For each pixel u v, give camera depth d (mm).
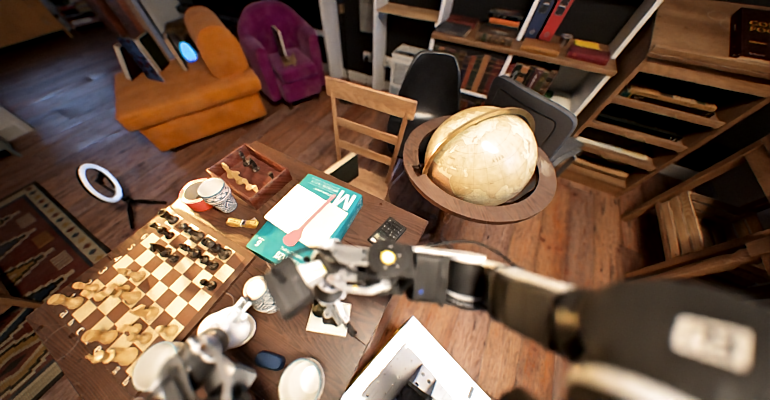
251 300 487
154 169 1863
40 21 3197
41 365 1098
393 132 1423
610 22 1411
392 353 741
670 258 1164
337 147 1196
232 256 642
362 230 705
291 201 685
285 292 293
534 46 1401
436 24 1704
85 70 2878
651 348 147
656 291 172
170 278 607
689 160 1688
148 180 1794
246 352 523
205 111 1851
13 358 1114
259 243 615
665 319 156
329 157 1936
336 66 2559
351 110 2335
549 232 1517
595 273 1358
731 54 1012
